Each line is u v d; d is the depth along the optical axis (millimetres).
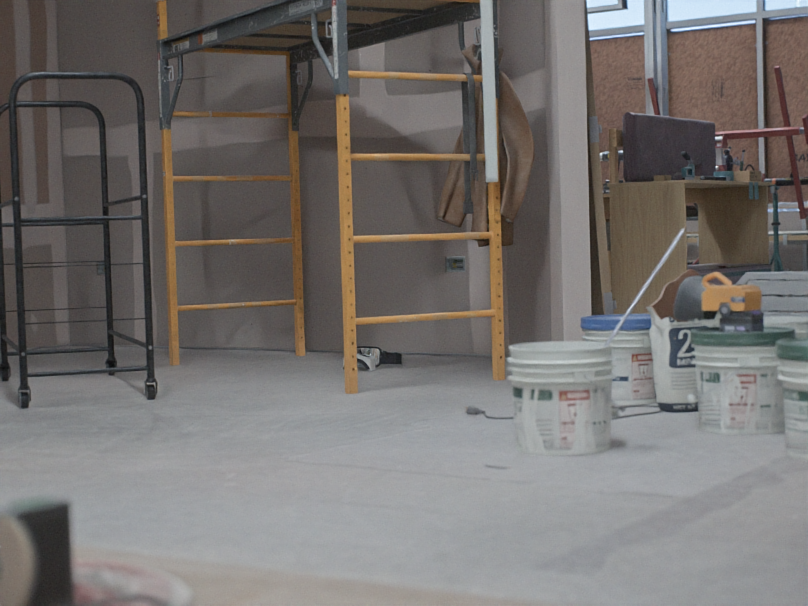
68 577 2057
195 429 4881
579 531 3058
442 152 7460
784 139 12978
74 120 8908
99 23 8747
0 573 1949
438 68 7446
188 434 4761
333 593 2125
